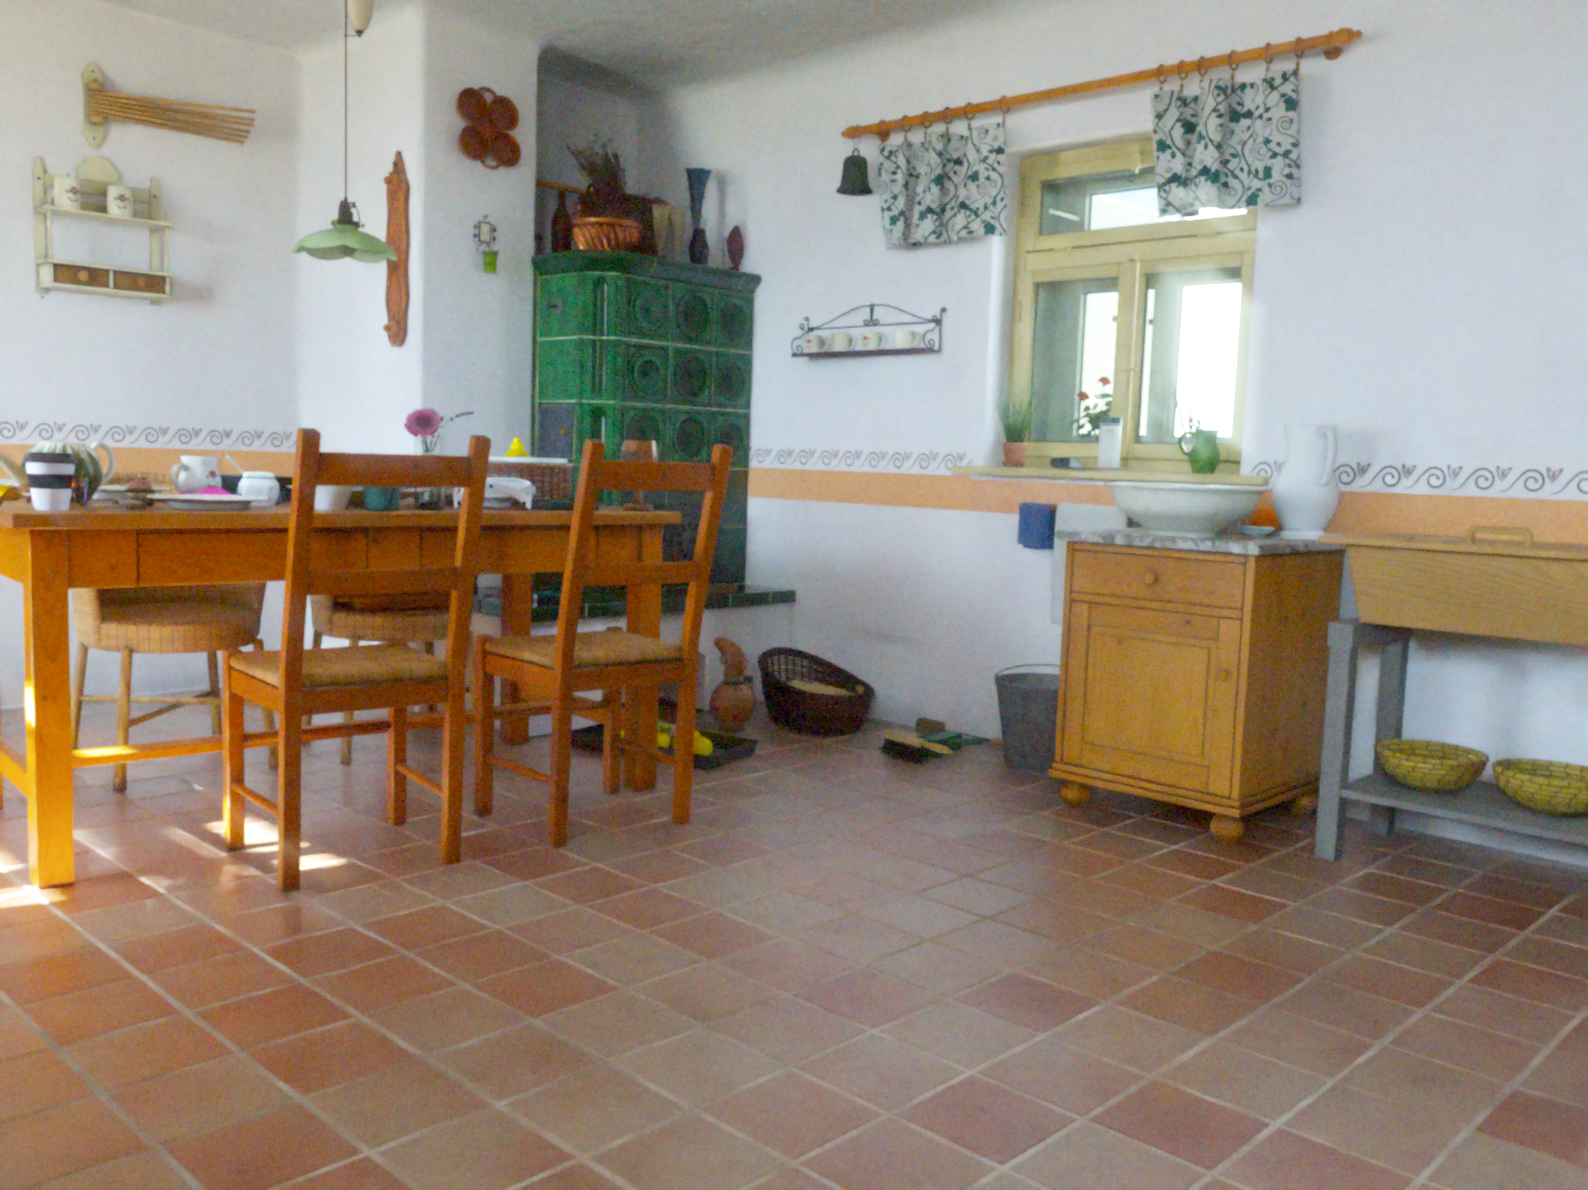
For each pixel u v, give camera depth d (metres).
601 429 4.739
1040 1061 2.082
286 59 4.961
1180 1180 1.747
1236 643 3.259
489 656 3.314
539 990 2.292
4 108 4.320
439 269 4.564
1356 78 3.542
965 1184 1.720
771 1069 2.024
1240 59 3.646
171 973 2.312
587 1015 2.197
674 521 3.616
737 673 4.489
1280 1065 2.097
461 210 4.603
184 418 4.819
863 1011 2.249
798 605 5.074
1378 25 3.497
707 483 3.153
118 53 4.548
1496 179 3.318
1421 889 3.025
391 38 4.556
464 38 4.547
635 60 4.950
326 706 2.754
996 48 4.329
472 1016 2.178
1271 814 3.649
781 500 5.110
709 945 2.530
